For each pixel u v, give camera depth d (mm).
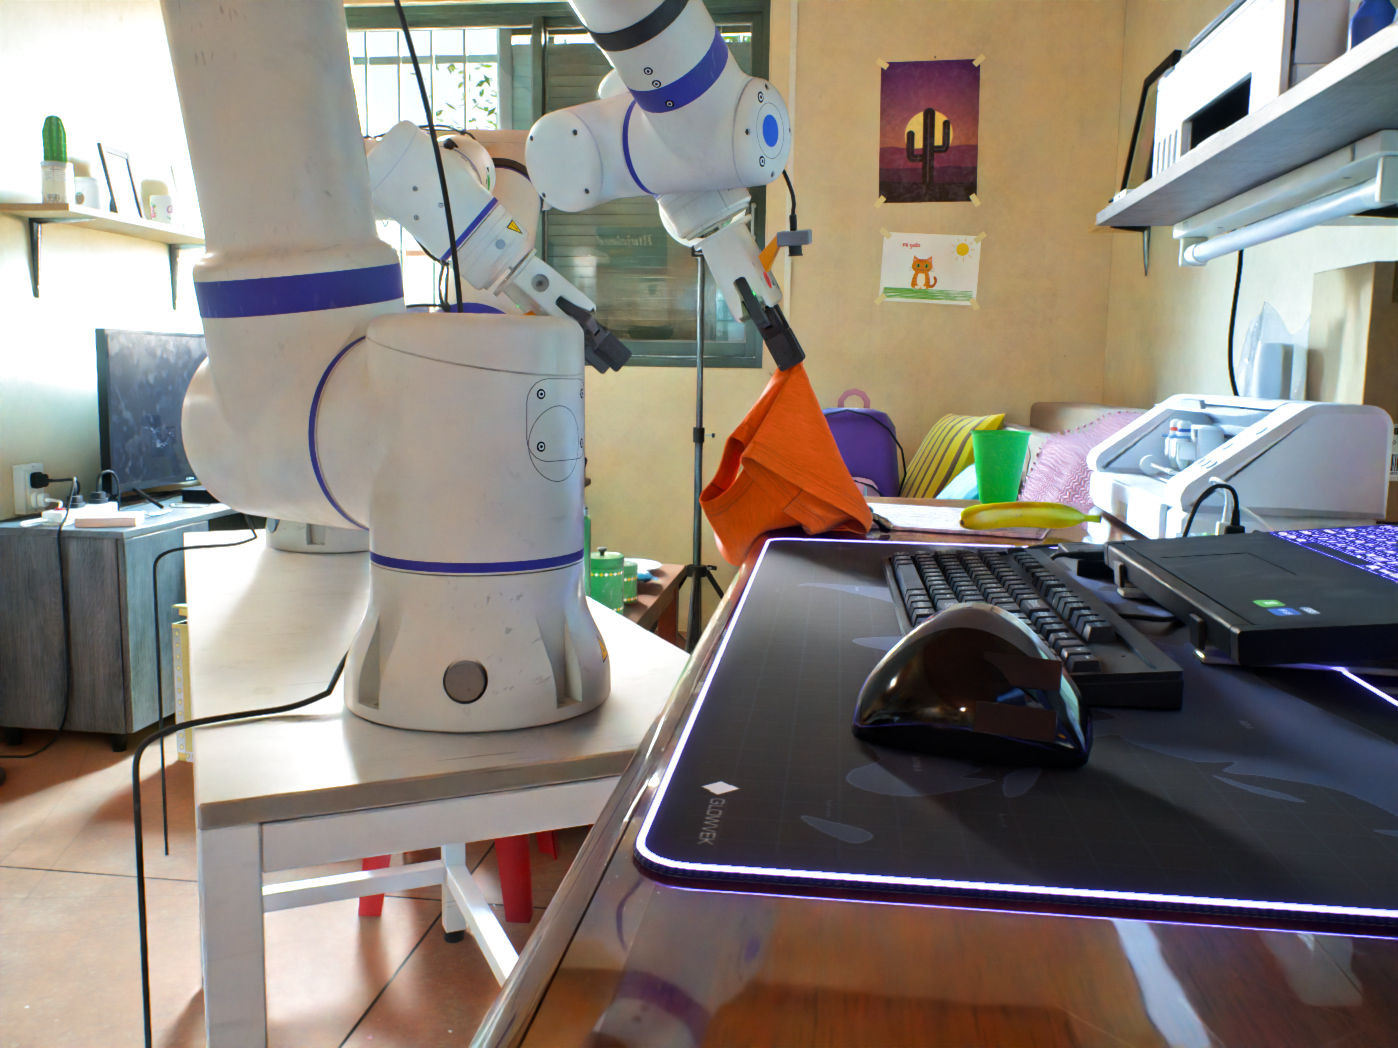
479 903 1770
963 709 536
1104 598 961
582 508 865
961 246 3596
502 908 2051
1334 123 990
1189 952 379
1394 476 1435
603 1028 330
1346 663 733
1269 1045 327
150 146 3451
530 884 2026
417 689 793
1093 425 2540
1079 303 3574
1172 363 2831
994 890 414
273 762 730
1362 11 921
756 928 391
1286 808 497
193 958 1862
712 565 3575
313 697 839
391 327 794
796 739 580
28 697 2812
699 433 3488
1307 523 1168
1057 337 3595
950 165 3571
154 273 3491
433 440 789
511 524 803
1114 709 641
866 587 994
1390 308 1412
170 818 2432
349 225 886
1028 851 448
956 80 3538
